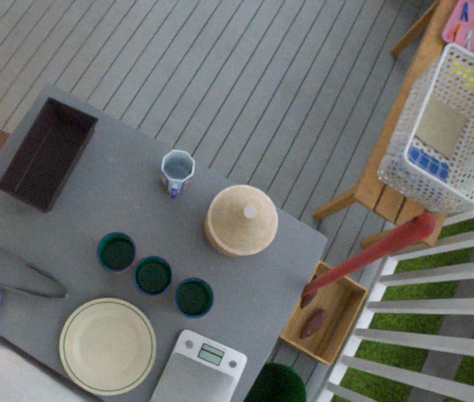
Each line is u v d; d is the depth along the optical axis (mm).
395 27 1850
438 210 1206
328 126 1776
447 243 1219
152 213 980
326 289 1667
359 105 1791
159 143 1003
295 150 1760
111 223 977
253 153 1759
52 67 1822
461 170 1271
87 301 953
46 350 938
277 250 966
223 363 917
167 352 936
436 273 1198
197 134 1772
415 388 1616
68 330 927
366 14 1860
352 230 1711
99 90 1803
